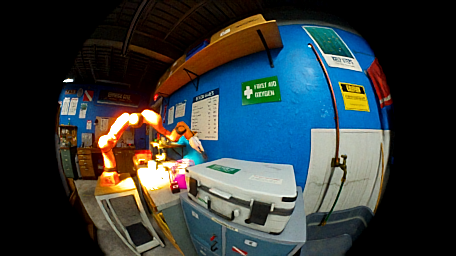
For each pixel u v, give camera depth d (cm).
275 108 59.7
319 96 41.0
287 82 53.6
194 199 39.2
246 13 68.3
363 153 17.3
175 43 130.7
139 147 258.8
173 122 138.0
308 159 46.1
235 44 57.8
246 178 33.3
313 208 37.1
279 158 57.5
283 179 29.1
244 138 72.6
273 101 60.0
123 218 52.0
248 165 50.1
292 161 52.3
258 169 42.8
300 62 45.3
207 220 32.1
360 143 20.2
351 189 19.6
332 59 26.9
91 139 95.2
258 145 66.3
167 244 49.5
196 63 82.1
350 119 26.7
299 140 50.4
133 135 239.2
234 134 77.5
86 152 65.3
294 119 52.4
